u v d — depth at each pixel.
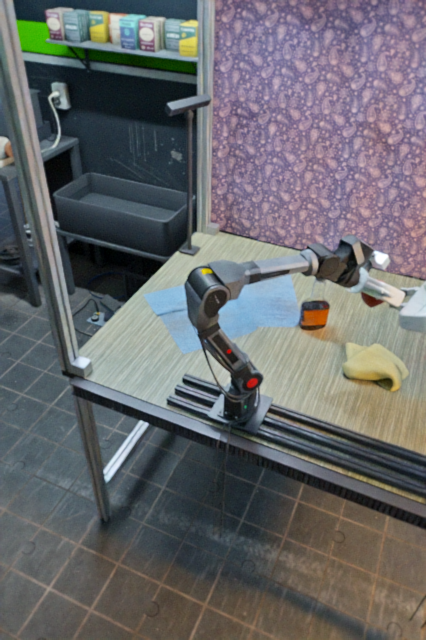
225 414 1.256
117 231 2.609
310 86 1.612
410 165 1.615
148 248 2.590
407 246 1.769
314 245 1.110
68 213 2.675
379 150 1.635
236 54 1.653
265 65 1.629
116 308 2.737
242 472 2.103
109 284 3.123
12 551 1.827
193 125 2.534
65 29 2.315
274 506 1.987
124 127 2.699
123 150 2.782
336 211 1.811
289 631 1.643
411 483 1.143
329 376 1.428
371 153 1.646
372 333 1.577
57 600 1.701
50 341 2.706
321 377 1.424
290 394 1.372
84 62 2.578
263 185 1.867
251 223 1.982
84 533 1.885
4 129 2.613
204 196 1.936
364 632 1.646
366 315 1.647
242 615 1.678
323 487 1.197
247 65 1.655
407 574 1.793
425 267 1.792
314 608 1.700
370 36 1.467
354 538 1.892
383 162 1.654
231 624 1.656
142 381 1.398
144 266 3.047
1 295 3.012
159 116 2.581
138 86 2.534
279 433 1.269
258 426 1.251
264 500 2.006
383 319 1.633
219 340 1.087
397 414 1.325
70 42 2.341
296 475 1.209
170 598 1.714
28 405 2.359
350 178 1.718
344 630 1.649
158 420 1.317
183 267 1.843
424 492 1.125
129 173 2.852
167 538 1.877
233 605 1.701
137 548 1.845
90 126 2.780
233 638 1.624
